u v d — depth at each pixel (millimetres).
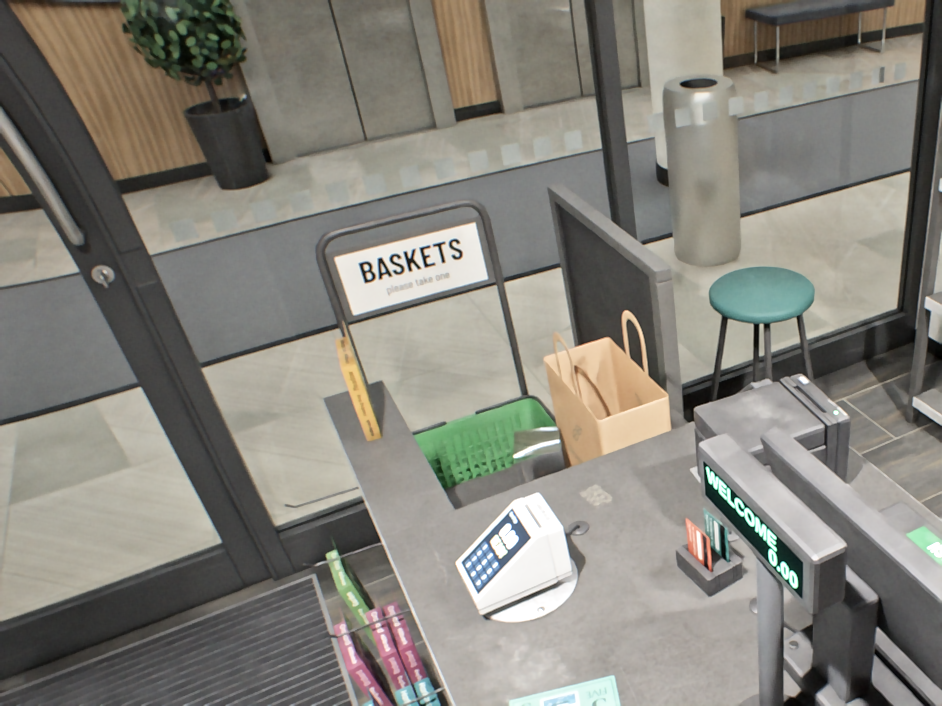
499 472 1905
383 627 1346
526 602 1180
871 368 3352
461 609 1181
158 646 2349
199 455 2240
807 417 1272
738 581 1204
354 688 2225
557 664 1101
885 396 3196
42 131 1731
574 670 1093
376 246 2037
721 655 1103
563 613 1169
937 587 772
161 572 2353
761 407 1296
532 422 2435
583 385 1785
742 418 1275
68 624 2282
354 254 2019
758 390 1333
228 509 2360
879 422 3068
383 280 2088
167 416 2145
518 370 2410
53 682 2261
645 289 1968
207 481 2287
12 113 1701
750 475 796
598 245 2130
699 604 1173
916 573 788
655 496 1355
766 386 1341
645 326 2050
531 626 1153
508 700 1060
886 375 3309
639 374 1673
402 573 1240
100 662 2309
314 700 2195
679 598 1183
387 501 1368
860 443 2974
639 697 1057
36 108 1702
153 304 1983
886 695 1014
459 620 1166
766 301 2432
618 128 2366
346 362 1417
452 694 1070
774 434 958
